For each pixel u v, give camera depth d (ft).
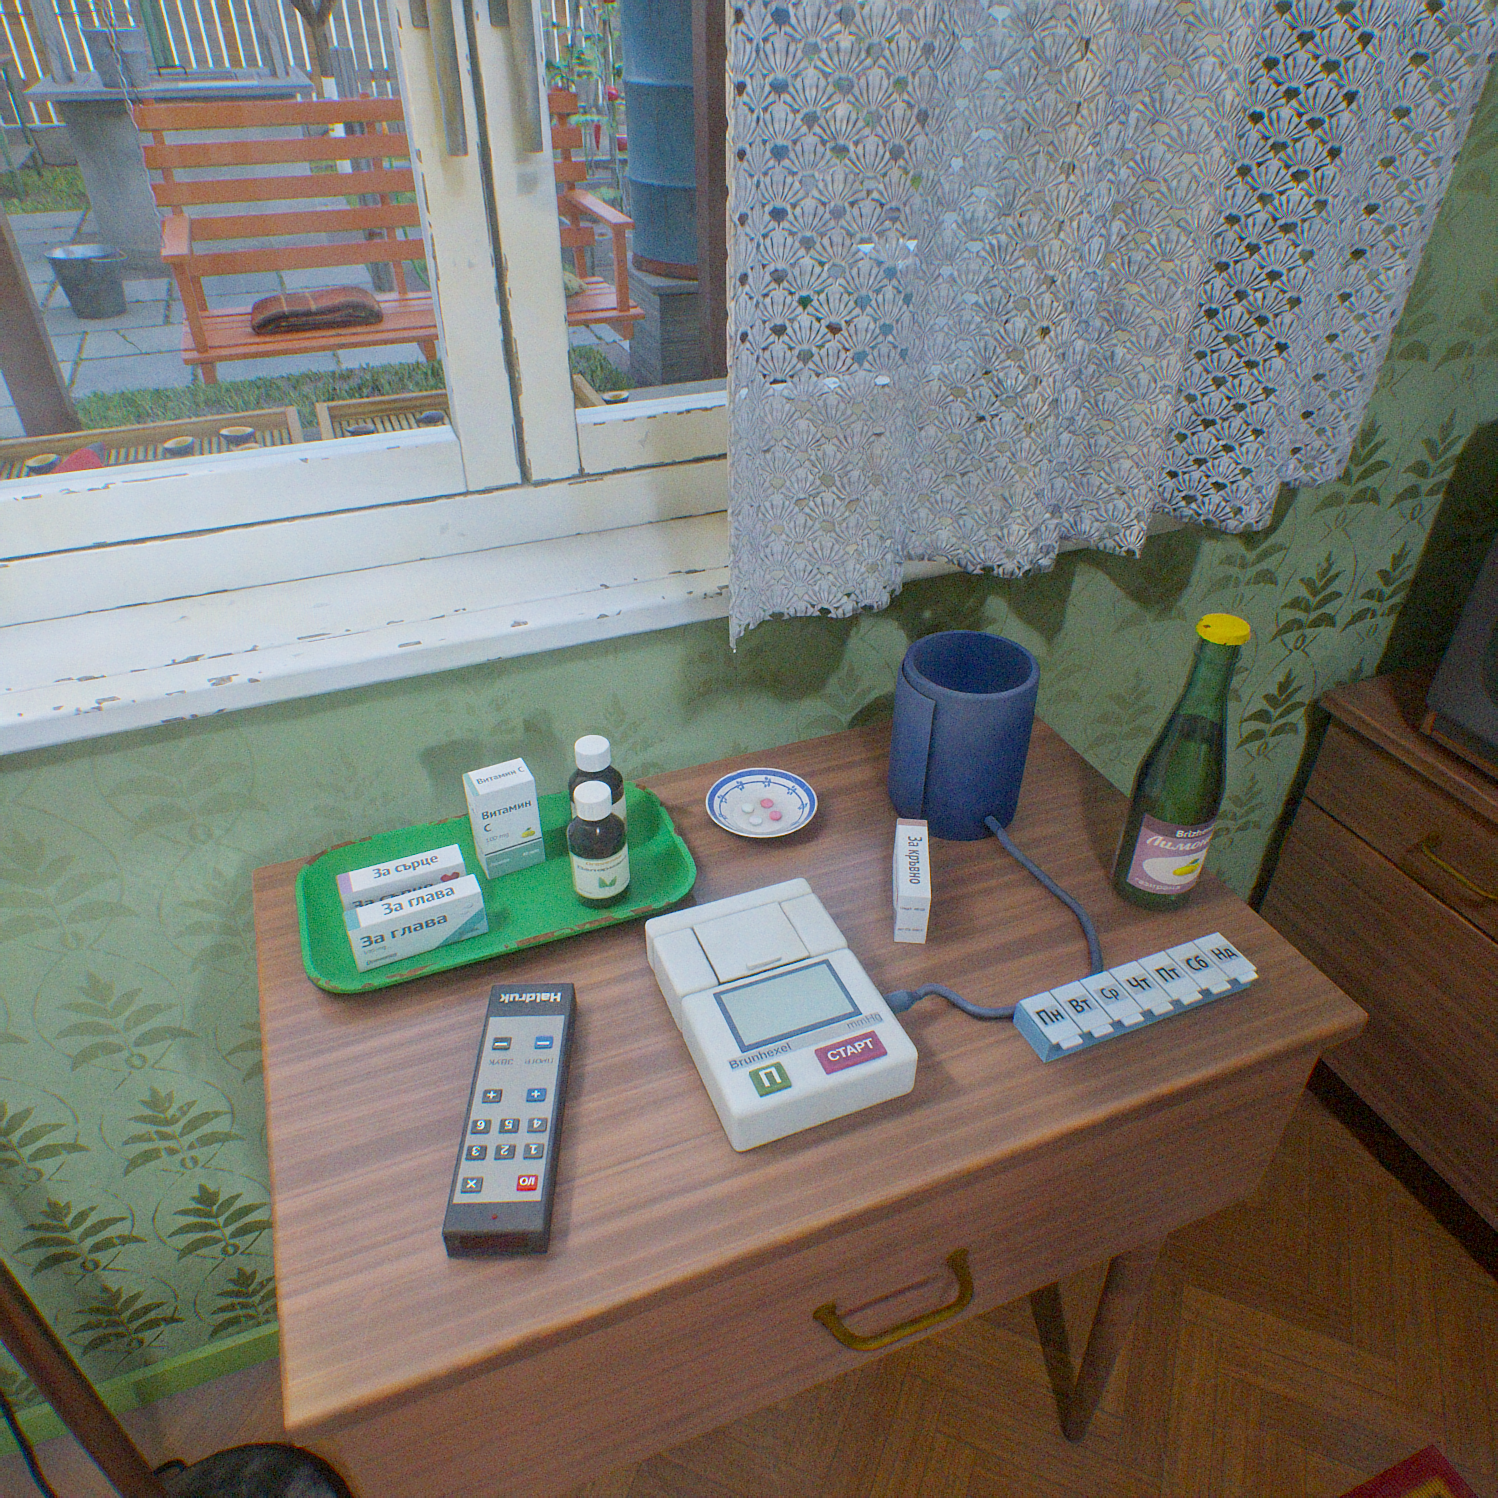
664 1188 2.060
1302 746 4.532
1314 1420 3.938
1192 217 2.587
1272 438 2.824
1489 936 3.843
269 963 2.518
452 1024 2.376
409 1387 1.782
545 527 3.115
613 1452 2.262
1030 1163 2.262
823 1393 4.007
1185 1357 4.114
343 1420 1.762
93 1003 3.020
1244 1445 3.871
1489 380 3.767
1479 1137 4.039
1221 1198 2.757
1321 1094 5.072
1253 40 2.208
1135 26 2.111
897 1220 2.180
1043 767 3.139
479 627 2.733
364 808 3.008
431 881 2.569
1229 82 2.235
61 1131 3.215
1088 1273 4.377
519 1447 2.104
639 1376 2.129
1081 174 2.218
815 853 2.834
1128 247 2.491
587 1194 2.050
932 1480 3.779
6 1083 3.055
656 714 3.207
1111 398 2.659
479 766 3.075
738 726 3.348
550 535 3.134
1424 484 3.932
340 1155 2.115
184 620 2.757
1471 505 4.096
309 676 2.602
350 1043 2.333
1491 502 4.131
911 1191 2.062
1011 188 2.279
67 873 2.784
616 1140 2.143
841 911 2.661
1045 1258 2.550
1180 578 3.723
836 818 2.950
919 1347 4.141
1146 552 3.597
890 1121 2.180
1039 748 3.215
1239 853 4.793
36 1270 3.473
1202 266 2.419
